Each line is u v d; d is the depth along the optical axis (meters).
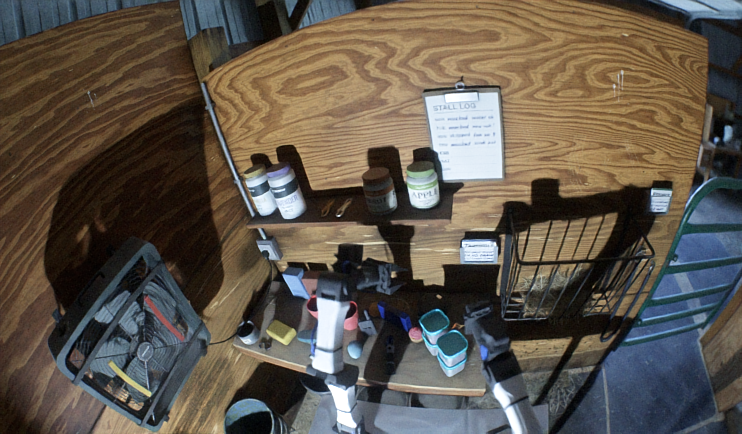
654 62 0.415
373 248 1.188
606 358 1.337
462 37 0.633
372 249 1.193
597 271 0.932
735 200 1.580
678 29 0.288
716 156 1.843
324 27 0.703
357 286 0.716
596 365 1.336
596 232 0.845
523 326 1.250
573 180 0.773
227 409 1.077
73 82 0.401
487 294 1.164
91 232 0.572
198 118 1.034
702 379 0.683
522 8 0.519
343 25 0.689
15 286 0.248
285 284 1.509
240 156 1.083
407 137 0.868
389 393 1.675
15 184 0.257
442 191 0.941
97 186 0.592
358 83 0.798
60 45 0.290
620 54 0.468
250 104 0.925
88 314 0.396
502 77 0.669
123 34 0.536
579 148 0.705
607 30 0.444
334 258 1.290
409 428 0.807
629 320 1.034
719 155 1.828
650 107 0.510
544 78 0.625
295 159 1.026
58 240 0.434
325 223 0.942
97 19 0.390
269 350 1.149
